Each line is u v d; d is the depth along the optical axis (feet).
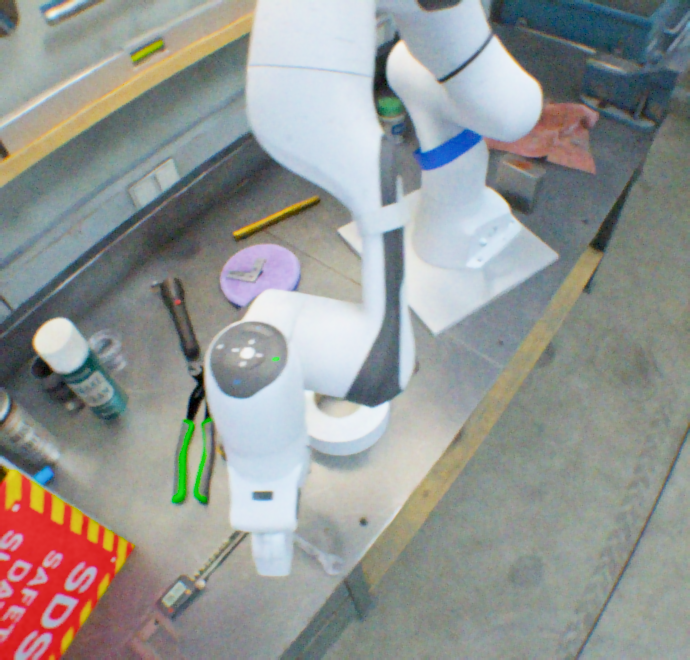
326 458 2.617
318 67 1.297
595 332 6.384
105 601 2.255
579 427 5.675
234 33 2.909
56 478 2.637
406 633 4.618
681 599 4.496
